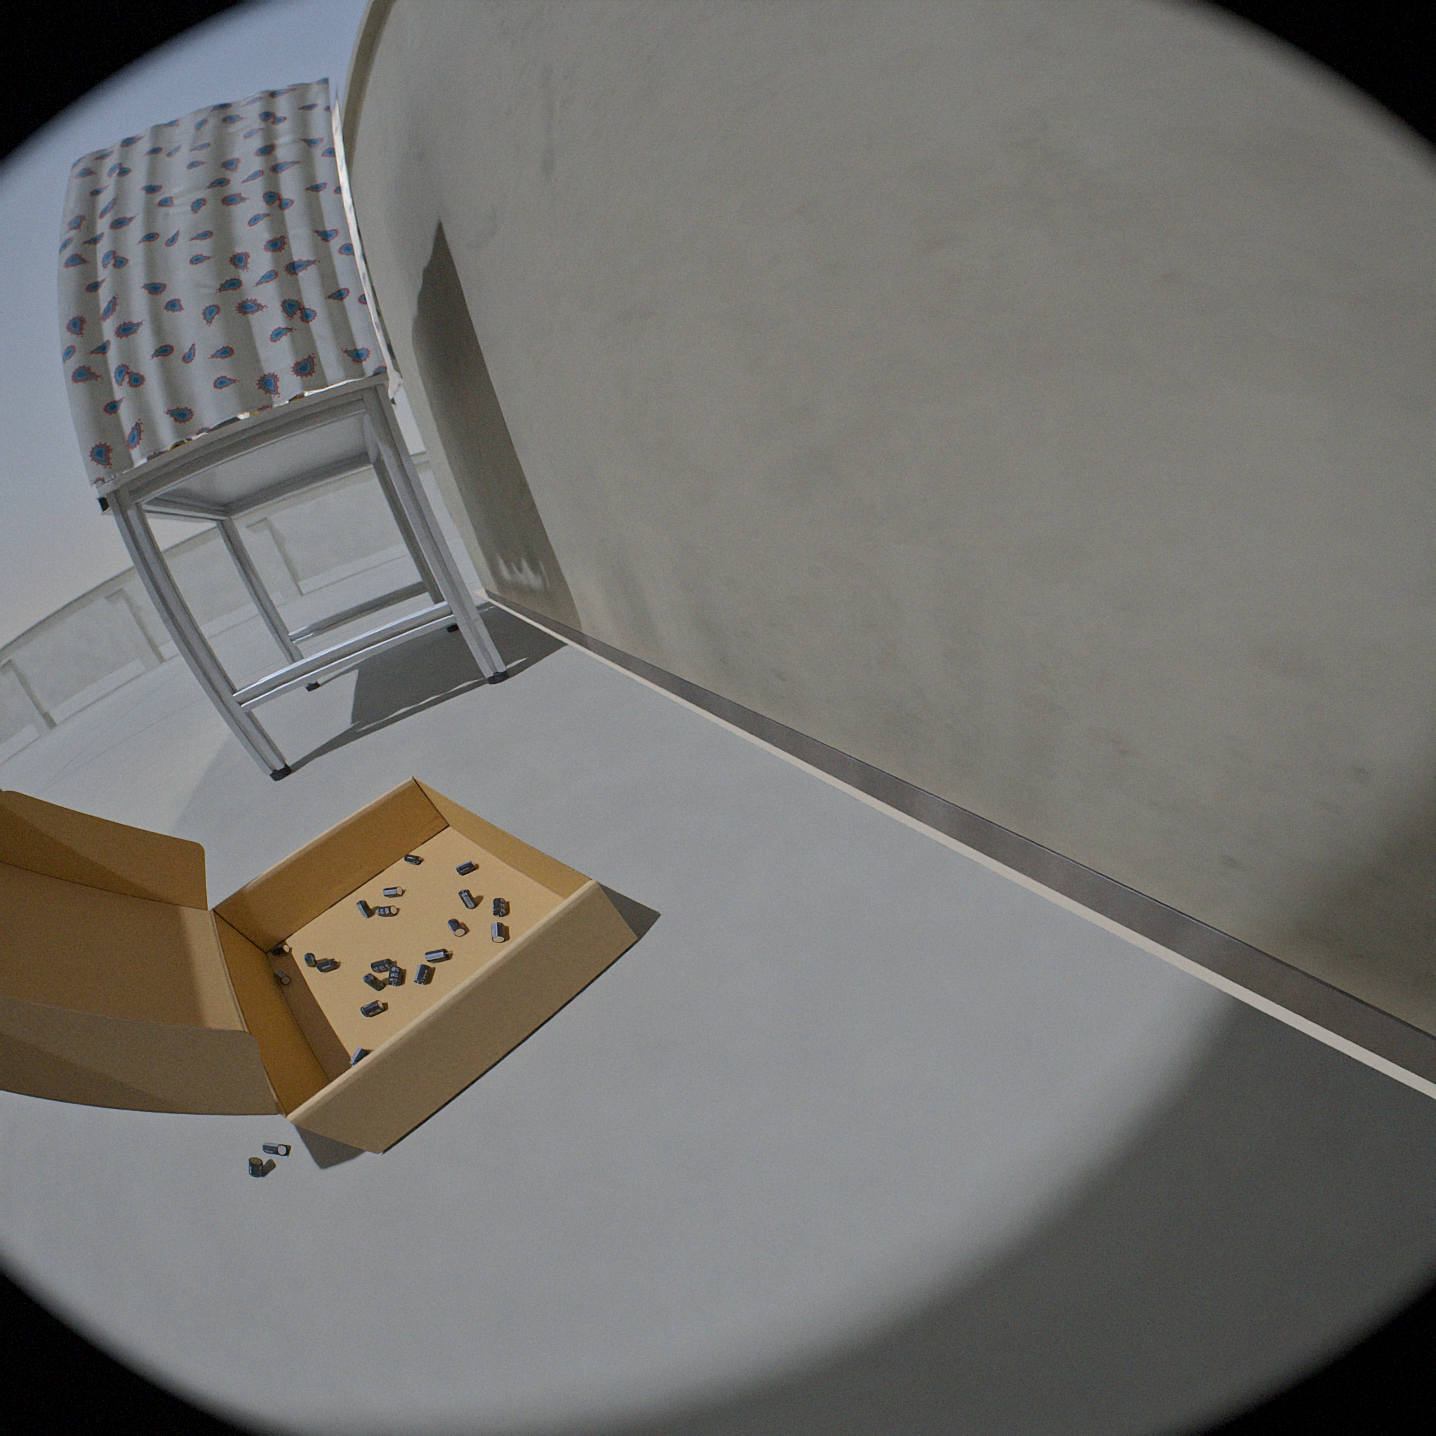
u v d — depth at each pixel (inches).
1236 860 10.74
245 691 33.01
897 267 9.58
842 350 12.72
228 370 22.01
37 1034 3.85
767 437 17.44
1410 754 5.94
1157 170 3.57
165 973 10.95
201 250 15.10
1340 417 4.64
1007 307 8.48
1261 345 5.02
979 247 7.75
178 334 18.50
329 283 23.01
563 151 13.26
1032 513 11.59
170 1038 6.47
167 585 26.84
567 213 16.50
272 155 12.43
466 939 18.47
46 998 6.04
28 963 6.51
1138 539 9.72
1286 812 9.10
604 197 14.26
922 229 8.27
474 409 44.03
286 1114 8.36
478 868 22.37
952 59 3.38
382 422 31.57
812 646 22.57
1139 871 13.88
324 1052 13.64
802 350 13.75
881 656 19.37
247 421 25.41
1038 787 16.15
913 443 13.10
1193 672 10.11
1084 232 5.85
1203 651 9.67
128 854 13.69
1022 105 3.85
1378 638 5.99
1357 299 2.79
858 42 3.82
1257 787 9.65
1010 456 11.11
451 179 21.25
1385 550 5.18
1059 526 11.19
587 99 9.79
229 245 16.51
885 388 12.58
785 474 17.91
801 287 12.05
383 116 20.92
